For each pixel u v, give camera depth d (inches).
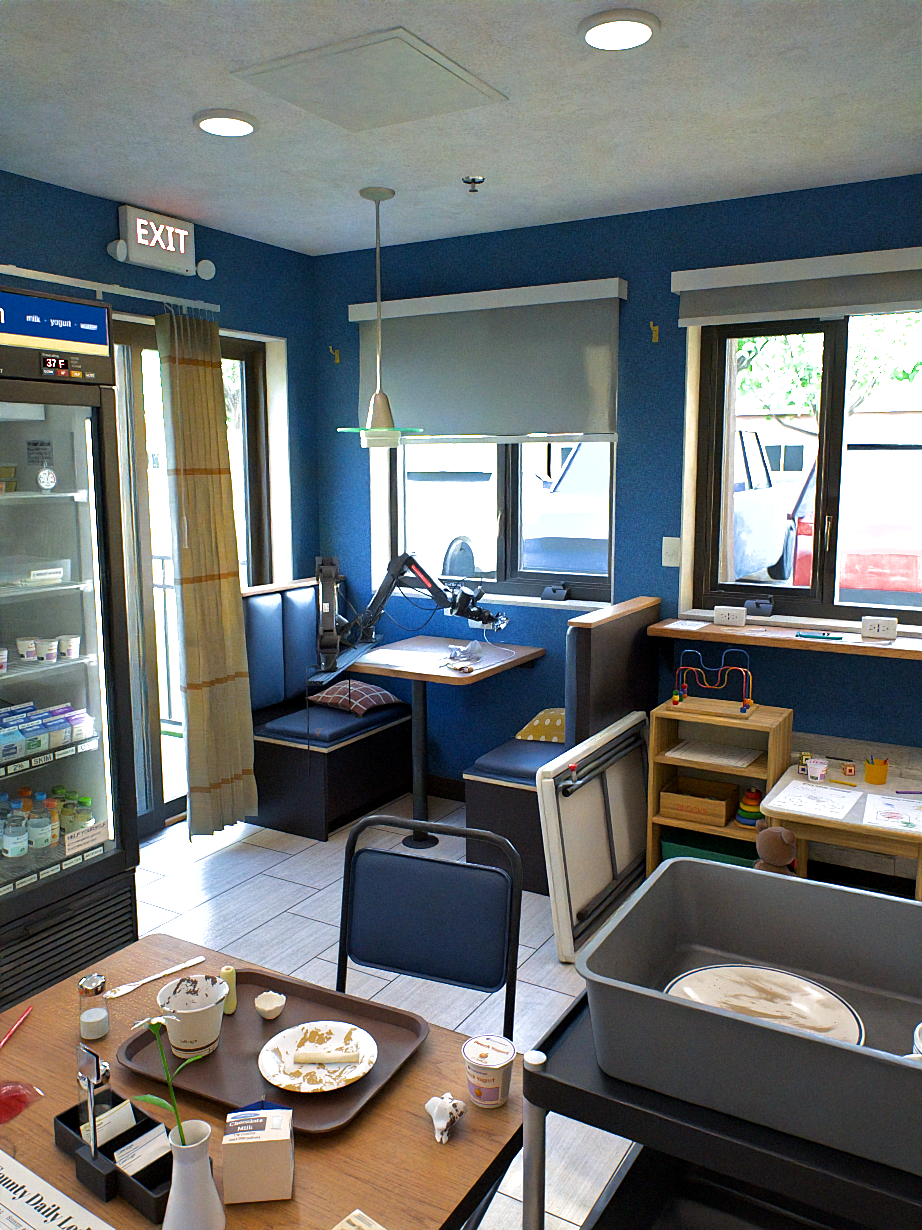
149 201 140.09
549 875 117.90
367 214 147.80
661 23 83.51
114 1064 50.80
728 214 140.22
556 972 117.19
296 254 173.95
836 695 141.02
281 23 83.31
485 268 160.65
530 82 96.44
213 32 85.02
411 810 171.71
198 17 82.14
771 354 145.69
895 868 132.56
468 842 143.29
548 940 125.02
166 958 61.63
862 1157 37.56
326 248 171.30
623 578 155.26
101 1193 41.40
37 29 84.34
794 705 144.22
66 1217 40.12
